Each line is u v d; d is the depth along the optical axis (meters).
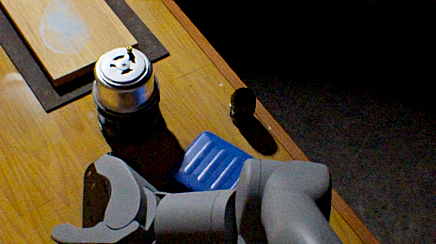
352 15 2.295
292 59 2.178
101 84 0.790
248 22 2.273
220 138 0.844
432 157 1.965
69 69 0.918
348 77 2.141
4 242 0.781
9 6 0.987
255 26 2.263
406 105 2.081
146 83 0.797
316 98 2.082
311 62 2.174
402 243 1.789
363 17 2.243
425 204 1.866
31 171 0.842
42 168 0.845
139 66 0.799
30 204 0.813
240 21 2.274
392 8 2.074
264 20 2.282
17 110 0.899
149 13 1.023
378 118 2.045
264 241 0.523
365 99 2.088
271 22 2.278
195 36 0.998
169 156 0.865
